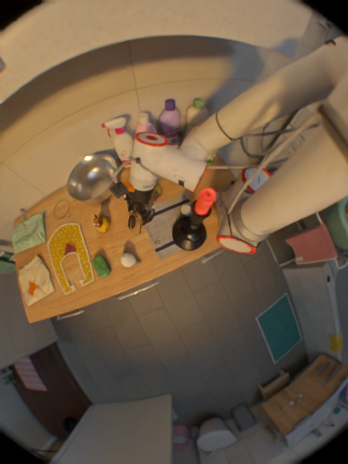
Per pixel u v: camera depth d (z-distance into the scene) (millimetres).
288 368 1053
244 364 1124
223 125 245
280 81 118
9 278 902
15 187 436
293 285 1245
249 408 916
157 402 920
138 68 302
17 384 804
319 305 901
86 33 59
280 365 1080
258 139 962
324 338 818
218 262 1417
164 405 862
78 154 518
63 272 511
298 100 123
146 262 534
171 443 409
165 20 72
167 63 312
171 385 1073
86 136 463
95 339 1195
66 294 488
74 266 524
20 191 472
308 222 1458
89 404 922
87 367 1091
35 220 563
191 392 1043
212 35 101
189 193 605
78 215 579
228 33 96
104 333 1219
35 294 462
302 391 568
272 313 1264
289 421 352
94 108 374
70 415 801
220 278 1378
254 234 299
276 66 345
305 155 118
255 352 1157
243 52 291
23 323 834
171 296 1335
